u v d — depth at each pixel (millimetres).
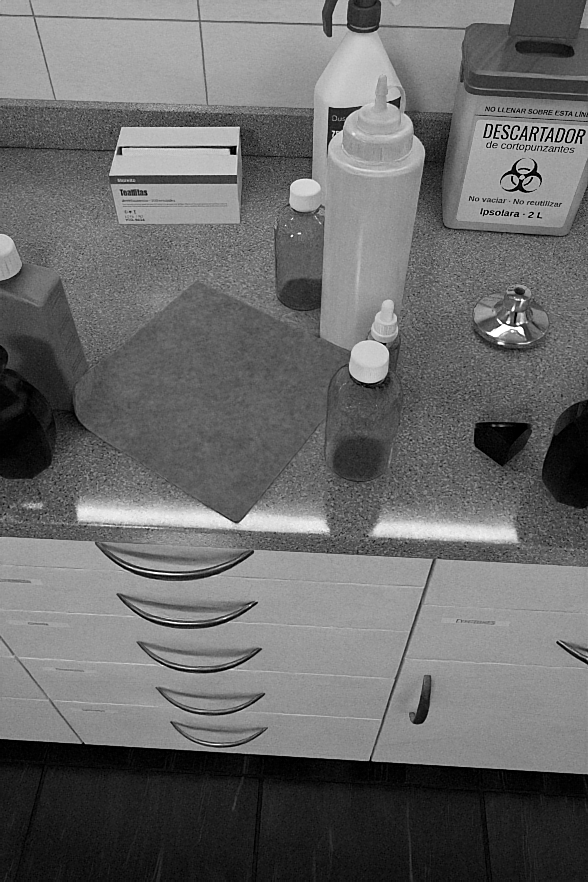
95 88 931
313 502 628
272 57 888
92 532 621
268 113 924
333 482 641
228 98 931
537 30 762
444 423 684
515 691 946
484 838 1266
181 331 756
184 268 824
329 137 808
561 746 1120
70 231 866
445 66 885
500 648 840
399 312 713
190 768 1333
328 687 973
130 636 873
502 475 647
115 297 793
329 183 604
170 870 1232
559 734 1075
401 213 603
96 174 942
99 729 1187
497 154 787
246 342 746
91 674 984
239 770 1332
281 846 1255
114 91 932
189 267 825
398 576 716
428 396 705
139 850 1250
